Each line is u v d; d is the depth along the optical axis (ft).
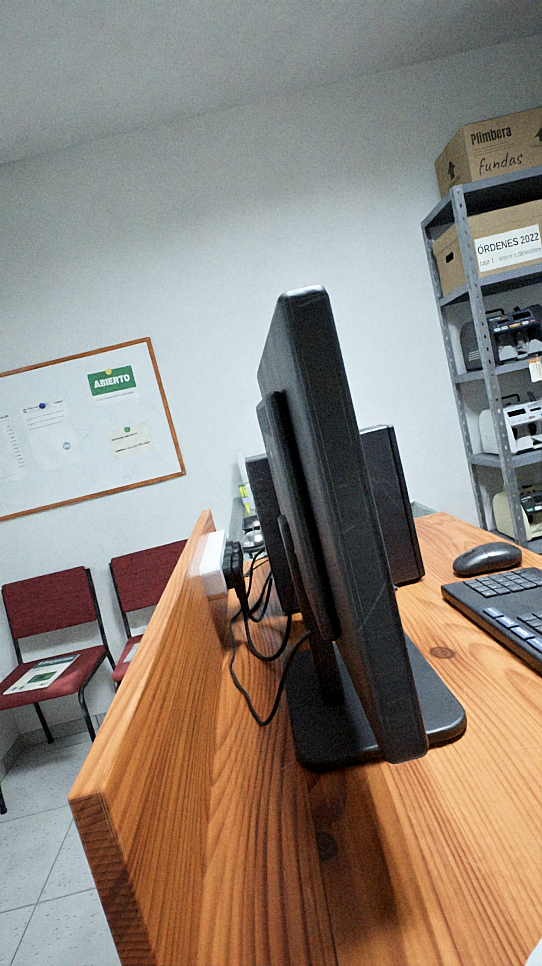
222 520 8.409
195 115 7.640
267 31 6.325
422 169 7.896
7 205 7.699
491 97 7.816
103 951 4.773
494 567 2.853
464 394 8.337
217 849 1.452
